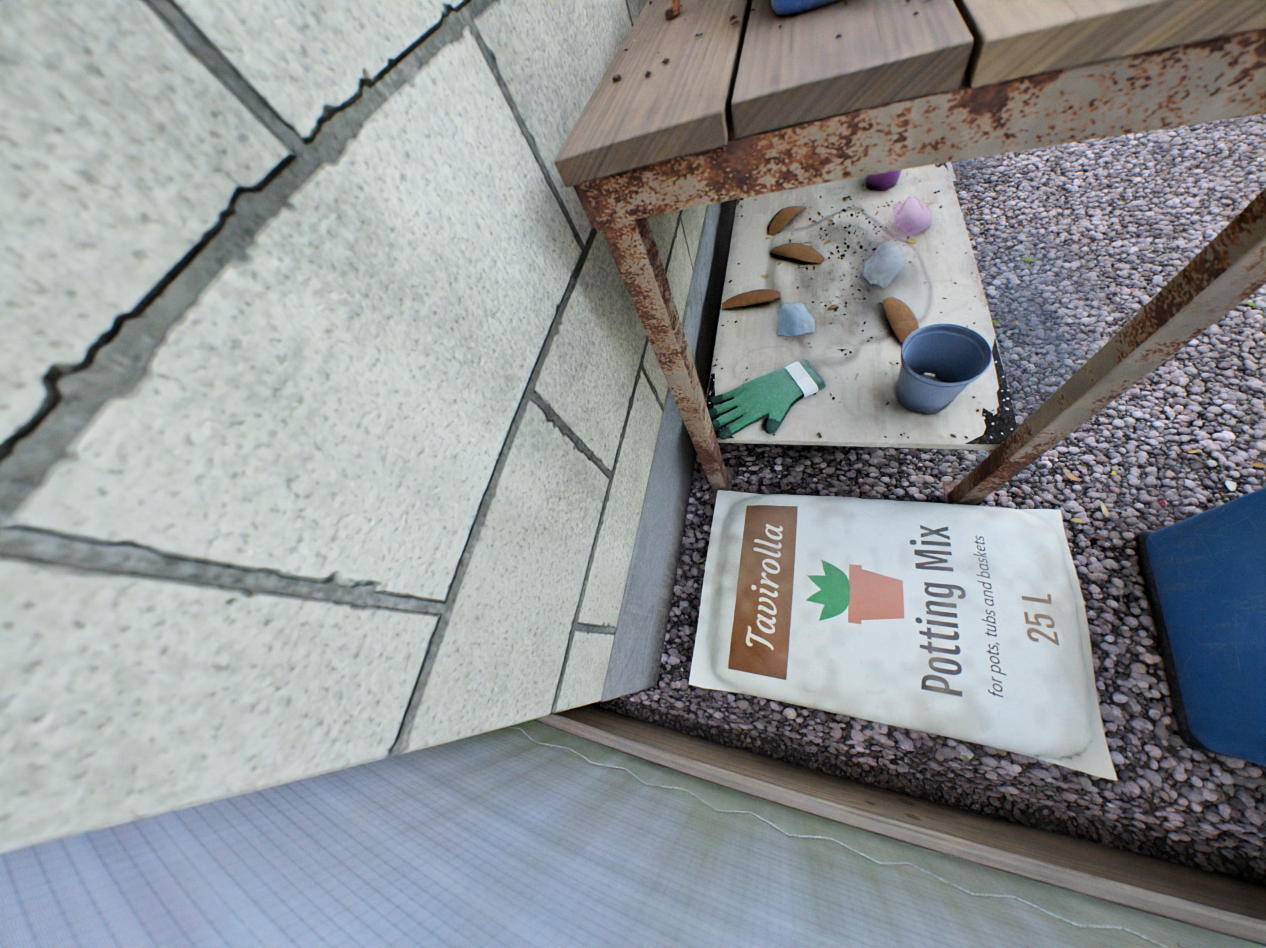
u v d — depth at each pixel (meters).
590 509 0.461
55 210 0.107
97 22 0.110
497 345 0.301
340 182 0.184
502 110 0.284
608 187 0.285
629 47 0.342
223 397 0.150
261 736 0.165
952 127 0.208
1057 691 0.473
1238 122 0.850
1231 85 0.164
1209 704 0.444
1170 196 0.826
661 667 0.760
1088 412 0.398
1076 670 0.478
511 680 0.337
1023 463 0.516
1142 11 0.150
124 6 0.114
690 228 0.808
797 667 0.591
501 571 0.320
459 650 0.279
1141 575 0.572
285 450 0.172
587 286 0.424
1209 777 0.455
